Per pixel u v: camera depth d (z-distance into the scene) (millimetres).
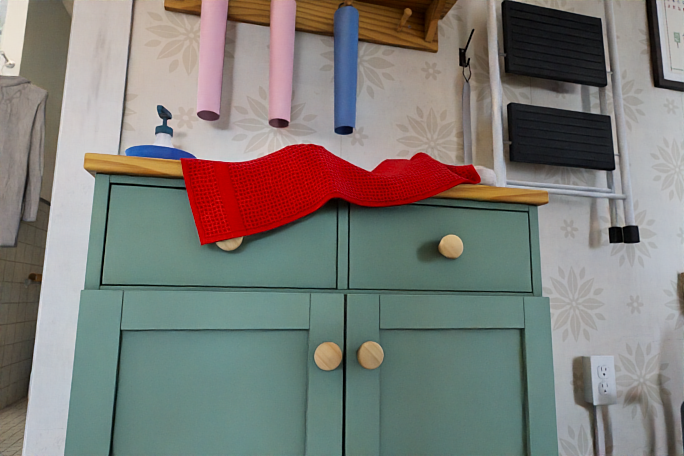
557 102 1254
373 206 673
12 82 2272
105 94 943
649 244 1262
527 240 772
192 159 634
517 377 717
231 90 1026
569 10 1314
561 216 1202
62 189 897
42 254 2768
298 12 1079
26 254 2544
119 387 575
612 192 1201
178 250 628
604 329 1184
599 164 1172
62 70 2951
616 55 1247
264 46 1061
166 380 589
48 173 2812
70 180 903
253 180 643
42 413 833
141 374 583
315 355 608
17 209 2196
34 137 2272
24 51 2404
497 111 1117
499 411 700
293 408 624
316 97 1075
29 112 2279
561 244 1189
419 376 676
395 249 709
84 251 890
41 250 2750
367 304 664
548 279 1163
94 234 604
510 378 713
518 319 723
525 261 765
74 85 931
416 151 1121
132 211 620
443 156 1139
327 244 682
